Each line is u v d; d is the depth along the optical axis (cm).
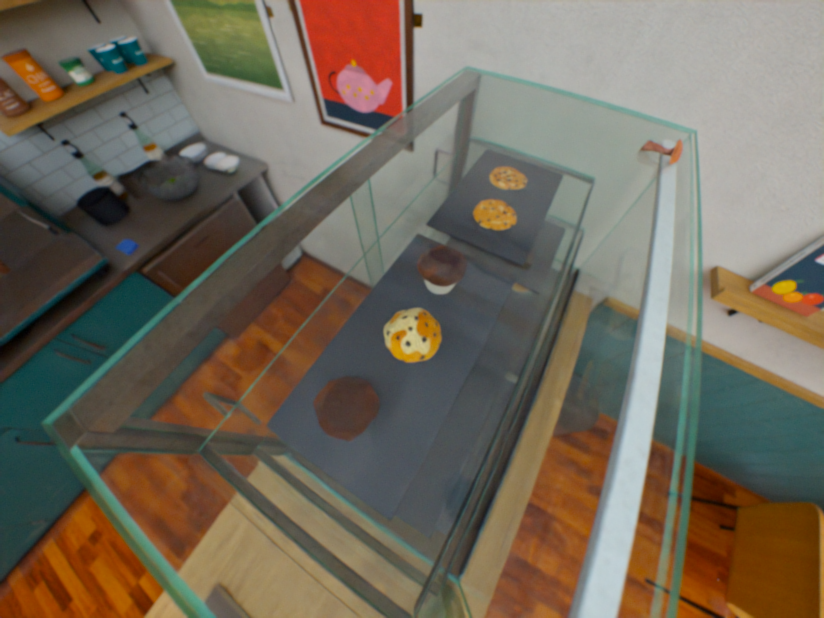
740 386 90.1
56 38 94.6
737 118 45.7
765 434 100.4
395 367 39.0
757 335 74.3
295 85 95.4
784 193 49.3
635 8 42.5
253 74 99.8
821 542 66.6
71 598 113.9
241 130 135.5
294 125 112.6
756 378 83.8
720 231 61.0
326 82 87.0
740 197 54.1
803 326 55.7
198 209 127.6
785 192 49.1
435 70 68.6
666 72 46.6
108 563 122.0
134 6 102.8
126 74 105.2
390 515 30.0
